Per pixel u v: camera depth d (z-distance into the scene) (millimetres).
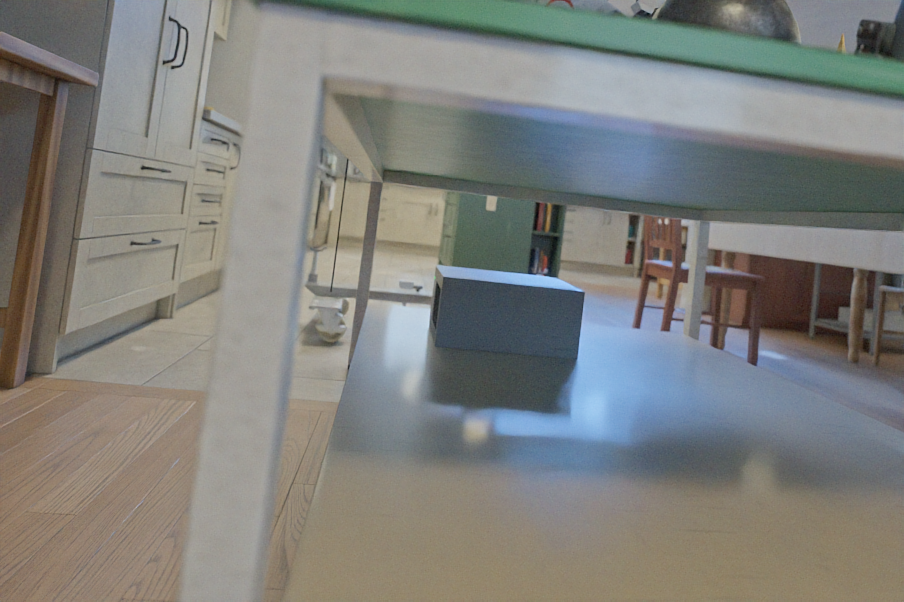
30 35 1608
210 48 2414
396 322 1716
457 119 716
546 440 923
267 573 866
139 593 793
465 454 833
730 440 1026
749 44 377
